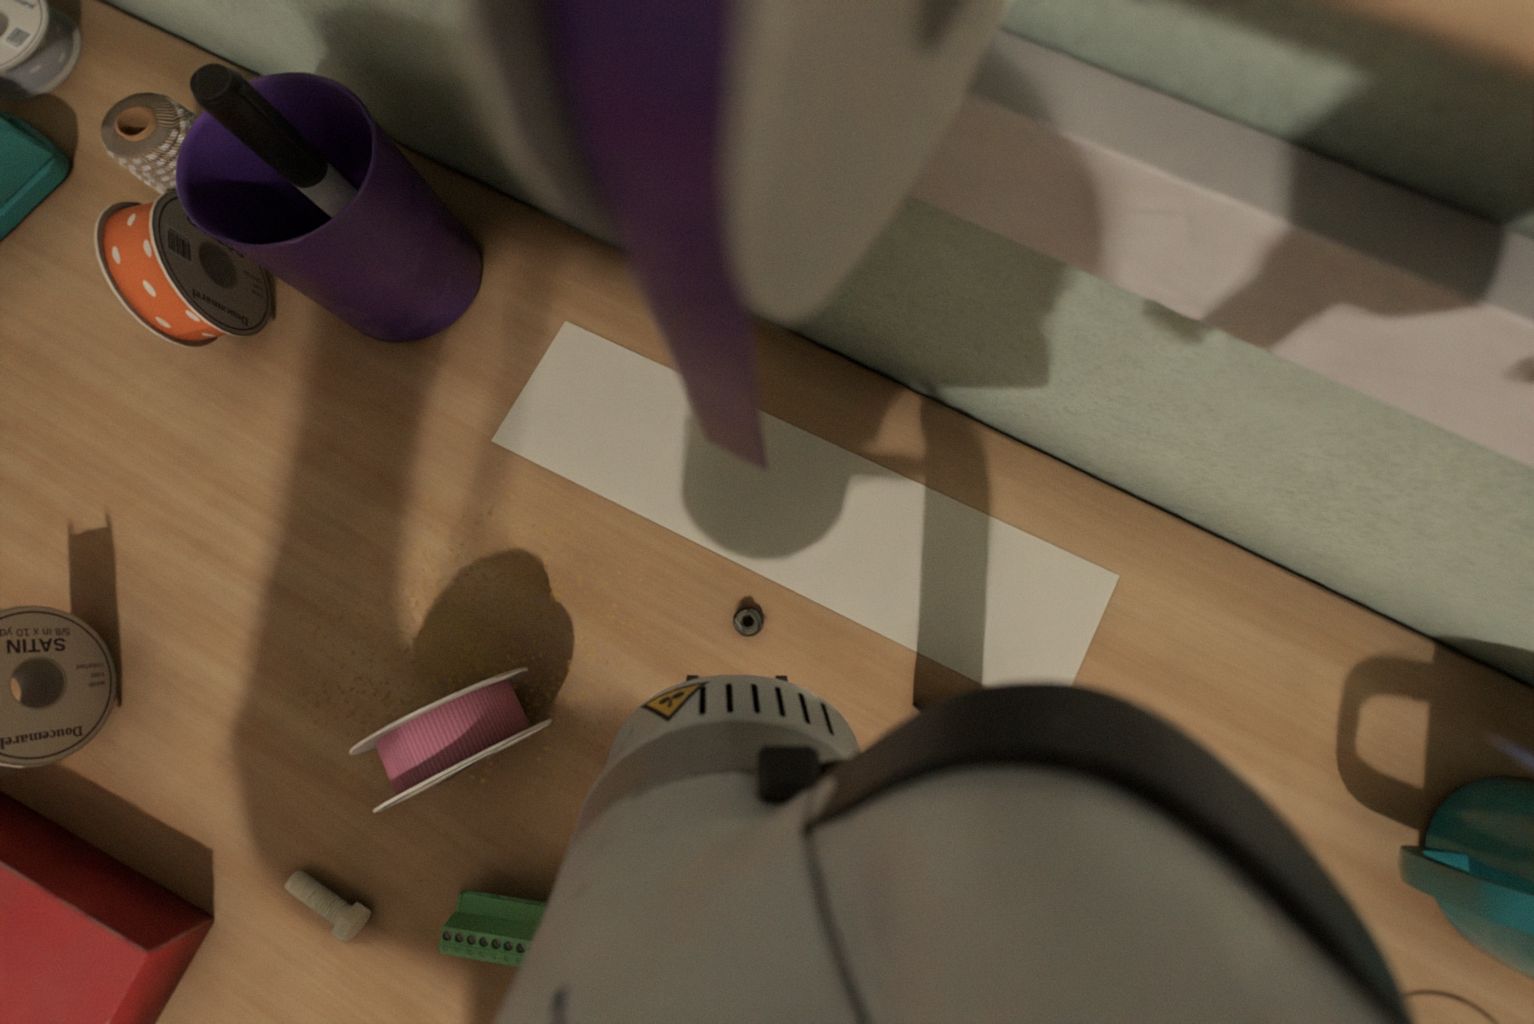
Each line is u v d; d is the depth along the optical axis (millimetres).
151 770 330
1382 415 198
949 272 241
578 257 373
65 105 411
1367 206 134
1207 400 234
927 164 169
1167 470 296
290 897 315
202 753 331
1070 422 300
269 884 317
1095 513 332
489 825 317
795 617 329
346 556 346
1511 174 124
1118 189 147
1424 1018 284
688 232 56
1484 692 307
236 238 297
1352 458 224
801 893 91
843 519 337
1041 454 339
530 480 350
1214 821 76
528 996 107
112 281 310
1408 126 125
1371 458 219
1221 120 139
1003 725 89
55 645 316
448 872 314
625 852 126
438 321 358
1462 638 302
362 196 275
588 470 348
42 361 377
